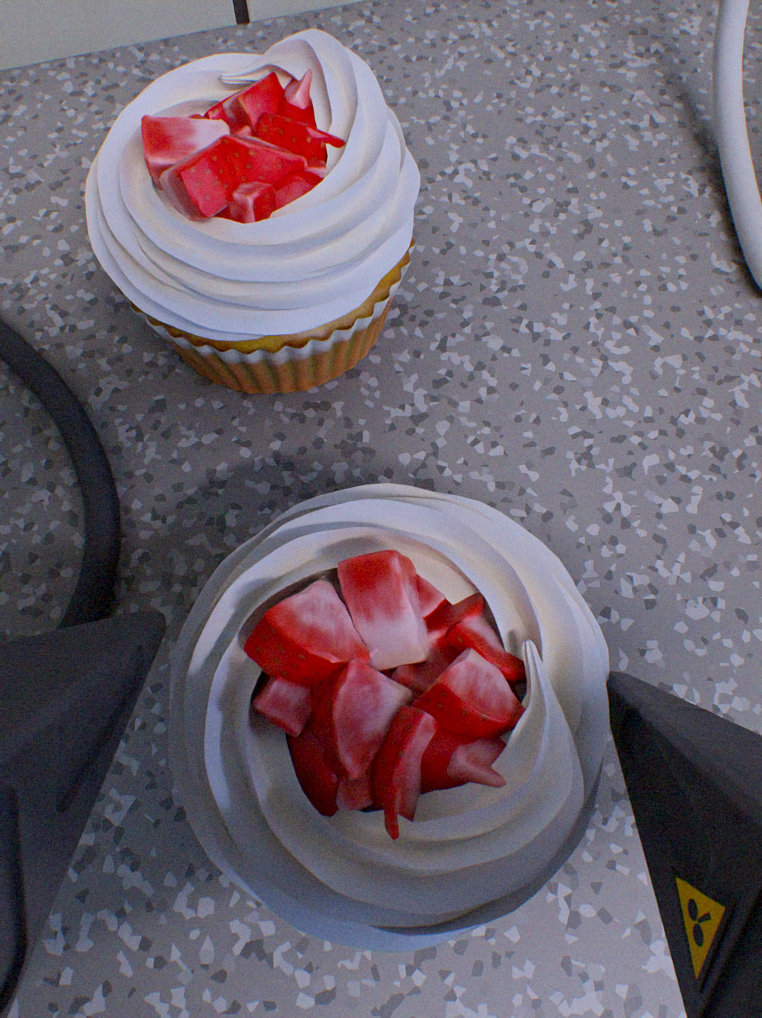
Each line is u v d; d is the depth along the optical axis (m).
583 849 0.121
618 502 0.145
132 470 0.147
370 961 0.115
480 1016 0.112
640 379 0.156
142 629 0.090
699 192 0.175
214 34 0.195
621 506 0.145
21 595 0.137
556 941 0.116
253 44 0.194
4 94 0.187
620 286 0.165
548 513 0.144
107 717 0.080
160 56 0.192
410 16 0.199
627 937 0.117
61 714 0.064
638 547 0.141
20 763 0.056
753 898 0.060
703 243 0.170
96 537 0.134
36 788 0.060
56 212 0.172
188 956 0.115
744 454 0.149
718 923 0.064
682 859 0.074
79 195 0.174
